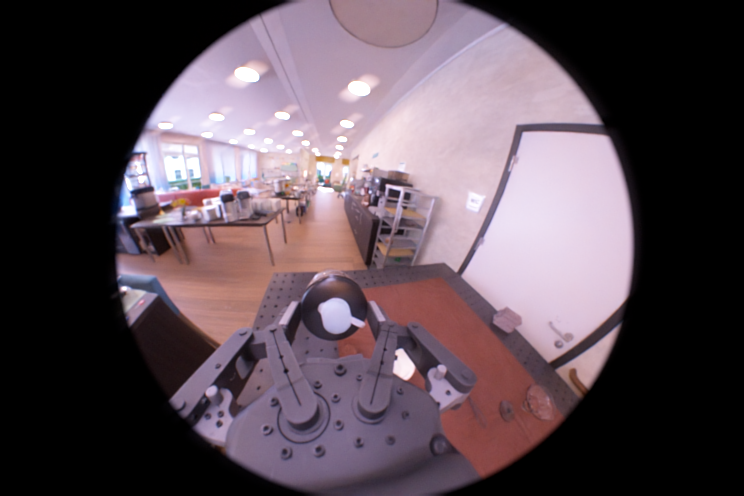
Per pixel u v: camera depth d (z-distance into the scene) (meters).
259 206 1.677
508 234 0.721
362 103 2.285
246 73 0.904
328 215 4.387
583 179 0.270
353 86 1.605
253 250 1.947
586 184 0.261
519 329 0.579
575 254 0.342
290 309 0.093
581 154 0.246
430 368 0.060
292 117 3.043
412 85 1.462
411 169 1.839
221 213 1.412
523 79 0.348
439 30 0.474
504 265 0.744
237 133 3.758
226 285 1.203
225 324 0.841
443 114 1.127
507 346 0.415
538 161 0.473
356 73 1.343
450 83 0.916
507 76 0.428
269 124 3.400
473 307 0.644
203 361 0.362
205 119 1.885
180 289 0.851
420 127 1.540
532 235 0.570
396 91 1.706
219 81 0.871
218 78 0.801
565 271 0.386
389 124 2.489
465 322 0.547
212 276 1.219
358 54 0.958
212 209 1.121
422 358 0.068
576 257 0.337
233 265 1.517
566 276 0.378
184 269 1.087
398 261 1.681
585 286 0.281
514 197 0.661
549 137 0.372
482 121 0.755
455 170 1.123
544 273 0.495
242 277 1.398
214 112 1.737
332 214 4.563
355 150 6.581
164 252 1.105
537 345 0.446
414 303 0.632
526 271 0.599
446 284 0.809
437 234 1.412
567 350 0.285
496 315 0.571
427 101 1.315
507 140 0.622
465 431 0.171
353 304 0.122
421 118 1.491
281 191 2.803
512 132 0.571
